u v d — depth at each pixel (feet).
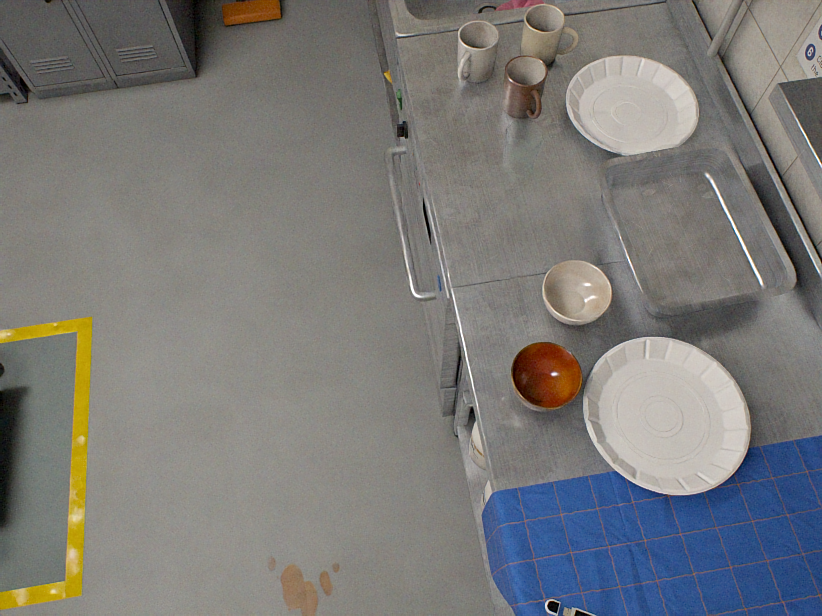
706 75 4.575
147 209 7.755
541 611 3.219
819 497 3.426
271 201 7.770
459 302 3.940
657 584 3.264
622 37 4.820
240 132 8.213
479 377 3.739
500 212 4.202
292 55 8.743
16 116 8.388
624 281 3.979
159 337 7.060
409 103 4.638
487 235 4.132
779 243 3.824
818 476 3.471
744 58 4.280
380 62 7.780
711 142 4.139
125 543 6.180
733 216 4.124
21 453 6.556
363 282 7.295
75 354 6.994
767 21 4.002
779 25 3.902
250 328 7.085
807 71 3.725
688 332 3.832
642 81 4.635
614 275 3.997
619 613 3.214
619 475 3.490
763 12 4.025
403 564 6.058
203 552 6.133
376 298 7.209
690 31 4.689
